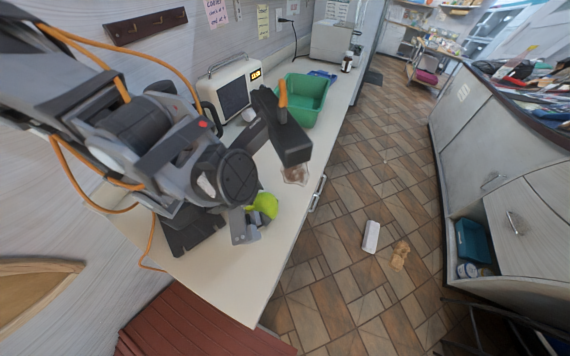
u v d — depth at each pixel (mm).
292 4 812
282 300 989
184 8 352
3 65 102
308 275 1076
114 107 156
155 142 149
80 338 381
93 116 122
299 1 861
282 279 1061
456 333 812
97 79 124
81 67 126
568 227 507
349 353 810
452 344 730
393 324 884
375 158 1694
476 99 1125
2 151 204
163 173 134
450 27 2960
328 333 879
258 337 612
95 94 124
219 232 353
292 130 160
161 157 122
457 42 3088
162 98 146
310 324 910
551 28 2533
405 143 1848
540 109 695
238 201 156
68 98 108
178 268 307
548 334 603
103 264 402
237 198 155
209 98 461
